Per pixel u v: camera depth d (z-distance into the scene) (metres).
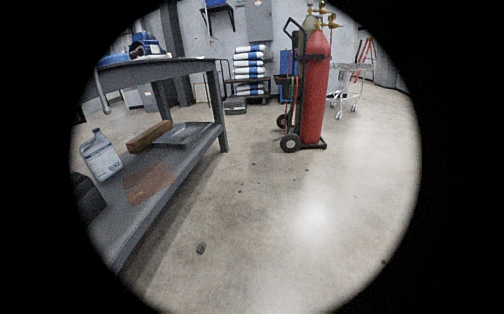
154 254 0.745
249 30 2.883
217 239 0.809
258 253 0.728
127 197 0.685
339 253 0.677
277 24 2.846
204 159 1.531
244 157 1.499
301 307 0.513
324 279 0.591
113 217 0.585
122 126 2.965
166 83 3.594
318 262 0.658
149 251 0.760
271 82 3.505
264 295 0.570
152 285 0.610
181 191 1.158
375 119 2.108
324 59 1.112
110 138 2.413
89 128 3.364
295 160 1.380
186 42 3.319
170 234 0.848
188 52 3.439
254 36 2.931
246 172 1.291
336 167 1.241
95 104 6.000
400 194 0.910
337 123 2.051
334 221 0.830
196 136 1.151
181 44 3.344
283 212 0.922
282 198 1.017
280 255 0.709
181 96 3.672
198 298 0.571
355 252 0.665
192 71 0.899
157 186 0.741
